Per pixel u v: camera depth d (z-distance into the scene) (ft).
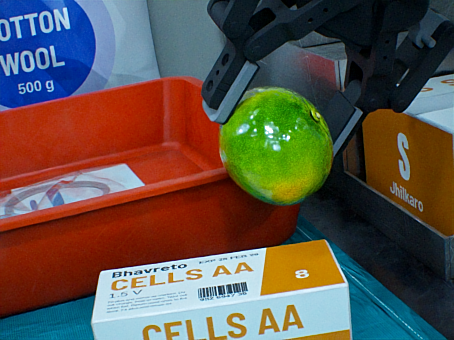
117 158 2.458
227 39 1.373
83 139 2.433
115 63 2.692
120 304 1.320
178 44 2.919
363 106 1.482
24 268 1.515
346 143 1.539
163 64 2.923
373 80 1.457
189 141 2.442
